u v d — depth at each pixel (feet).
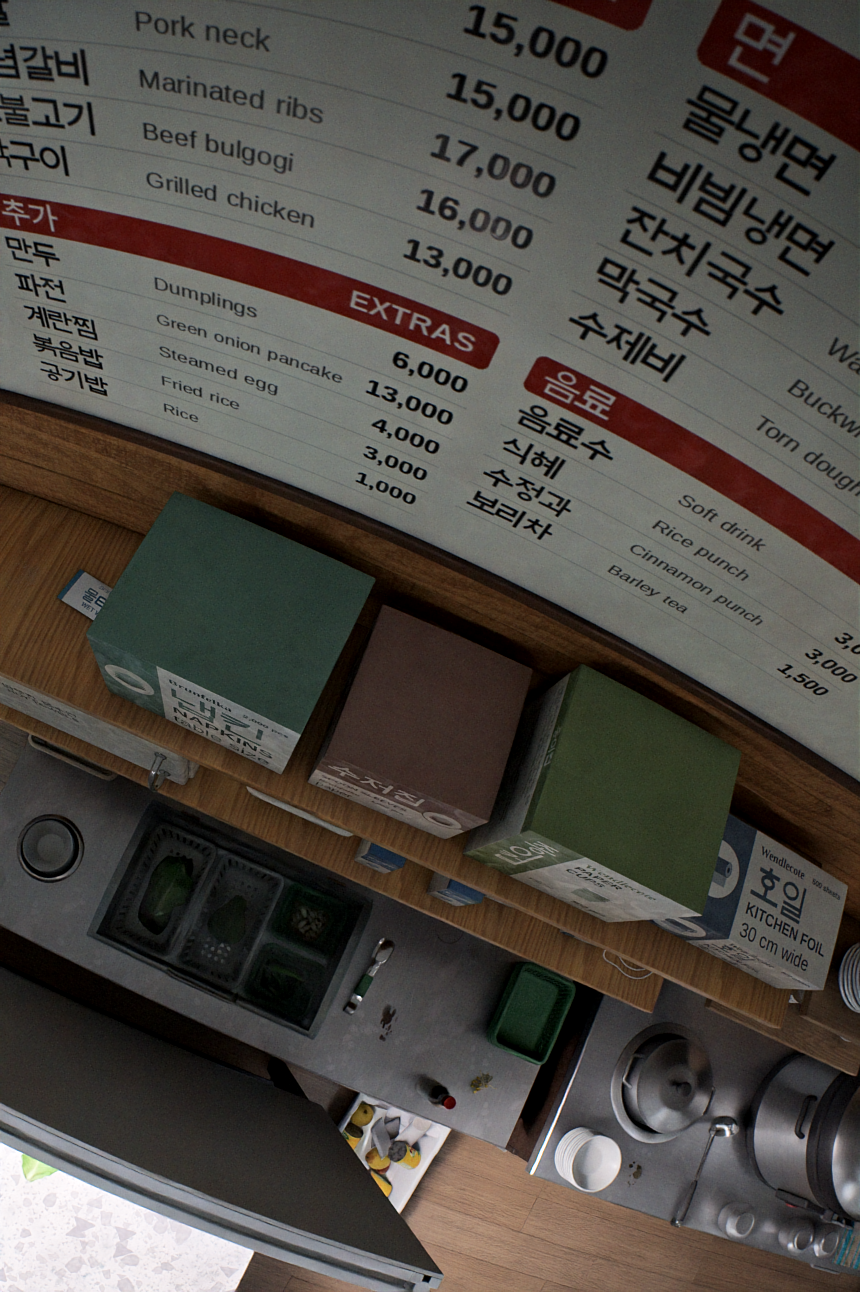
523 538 2.087
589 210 1.034
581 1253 7.308
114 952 5.409
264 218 1.395
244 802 4.219
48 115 1.272
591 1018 5.330
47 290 1.896
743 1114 5.055
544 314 1.320
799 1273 7.064
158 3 0.935
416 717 2.576
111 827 5.602
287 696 2.456
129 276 1.734
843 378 1.027
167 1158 2.731
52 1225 5.309
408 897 4.103
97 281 1.794
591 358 1.364
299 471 2.305
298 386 1.917
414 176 1.142
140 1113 3.245
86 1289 5.192
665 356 1.249
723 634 1.967
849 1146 3.886
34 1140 2.546
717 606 1.874
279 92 1.063
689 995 5.286
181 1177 2.564
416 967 5.374
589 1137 4.726
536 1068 5.197
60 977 8.074
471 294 1.365
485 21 0.777
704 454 1.426
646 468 1.572
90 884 5.513
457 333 1.490
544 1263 7.300
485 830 2.783
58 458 2.923
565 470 1.734
